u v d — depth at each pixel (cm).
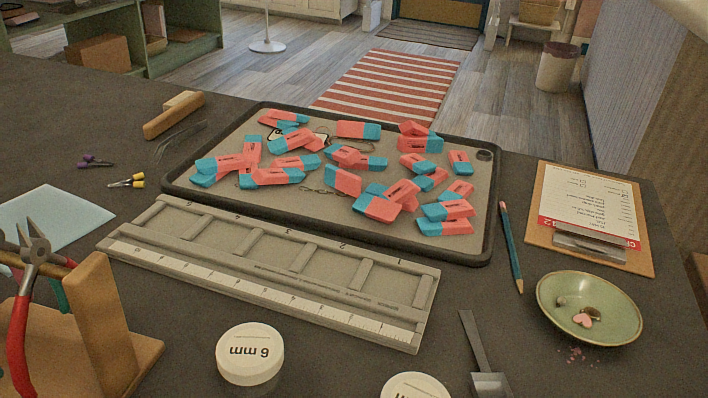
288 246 46.3
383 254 45.4
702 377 37.2
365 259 44.6
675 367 37.8
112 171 56.0
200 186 53.8
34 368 32.8
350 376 35.3
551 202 56.2
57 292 33.5
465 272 45.6
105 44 274.1
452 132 282.2
